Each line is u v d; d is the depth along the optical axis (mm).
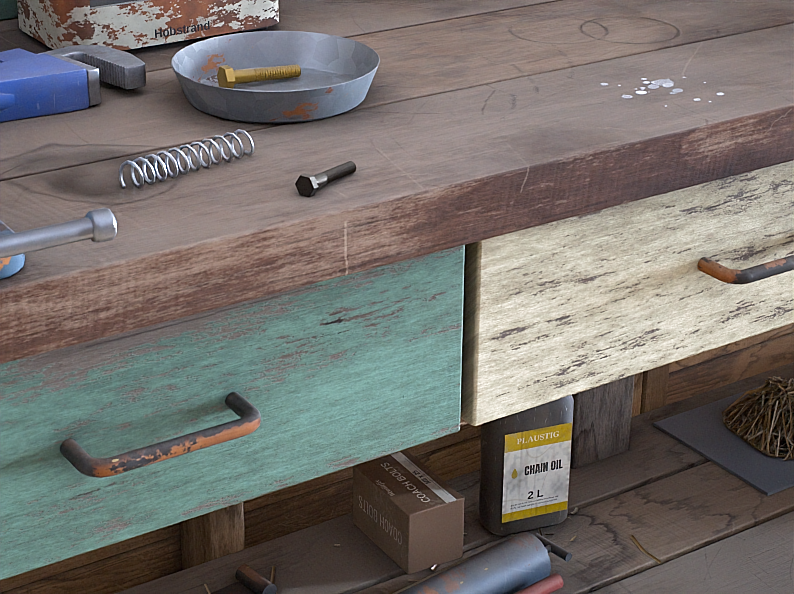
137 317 959
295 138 1129
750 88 1237
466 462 2193
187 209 1011
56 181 1052
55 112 1169
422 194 1044
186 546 1959
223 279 983
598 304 1207
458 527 1816
